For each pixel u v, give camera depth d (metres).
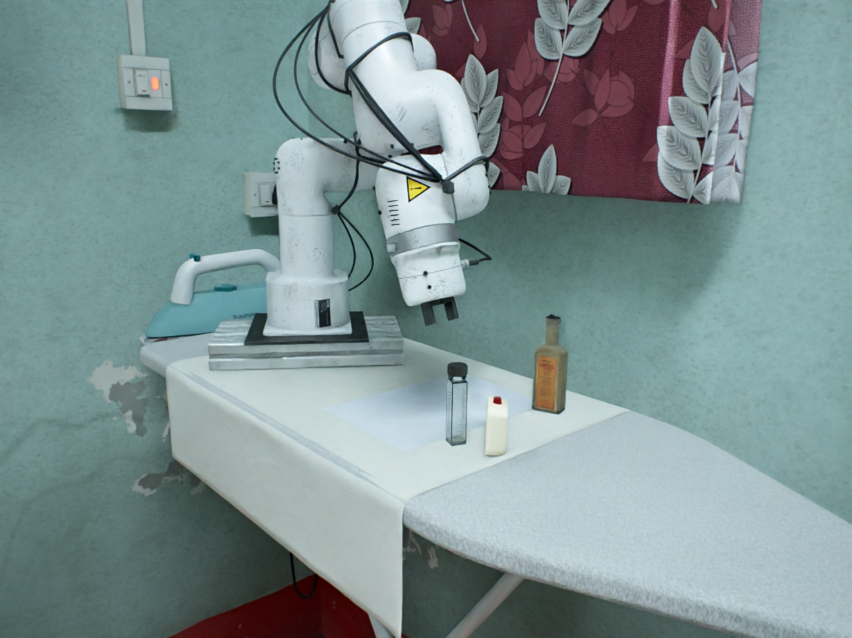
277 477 0.867
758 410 0.892
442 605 1.434
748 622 0.533
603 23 0.850
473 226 1.217
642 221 0.975
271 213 1.480
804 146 0.809
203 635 1.603
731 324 0.902
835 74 0.776
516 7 0.943
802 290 0.833
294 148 1.040
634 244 0.990
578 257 1.063
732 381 0.912
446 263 0.784
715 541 0.620
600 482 0.724
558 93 0.916
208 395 0.985
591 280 1.052
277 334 1.065
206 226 1.437
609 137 0.863
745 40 0.771
